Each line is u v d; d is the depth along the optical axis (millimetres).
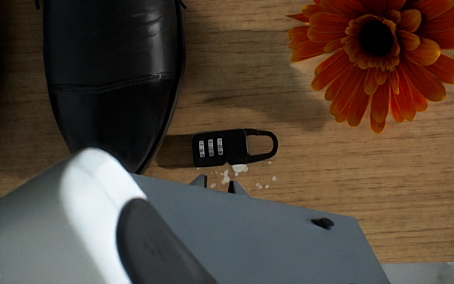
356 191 302
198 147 295
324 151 301
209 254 136
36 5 279
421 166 298
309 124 301
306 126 301
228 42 301
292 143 302
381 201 301
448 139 296
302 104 300
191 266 79
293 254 147
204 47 302
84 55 262
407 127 297
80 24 255
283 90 300
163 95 282
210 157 295
